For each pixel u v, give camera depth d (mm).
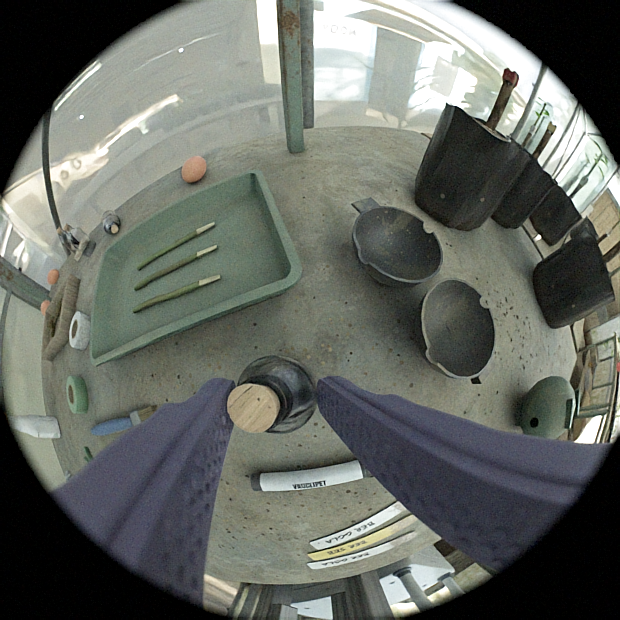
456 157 123
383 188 229
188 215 199
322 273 177
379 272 130
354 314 163
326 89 282
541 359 134
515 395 123
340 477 99
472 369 110
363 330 157
